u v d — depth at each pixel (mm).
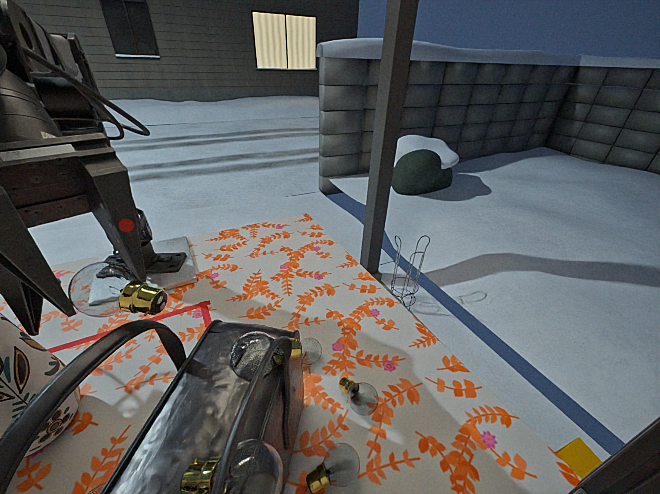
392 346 562
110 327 582
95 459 393
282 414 296
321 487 361
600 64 3473
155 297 234
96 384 482
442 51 2765
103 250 1917
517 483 384
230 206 2585
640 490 299
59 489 365
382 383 497
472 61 2951
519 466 400
